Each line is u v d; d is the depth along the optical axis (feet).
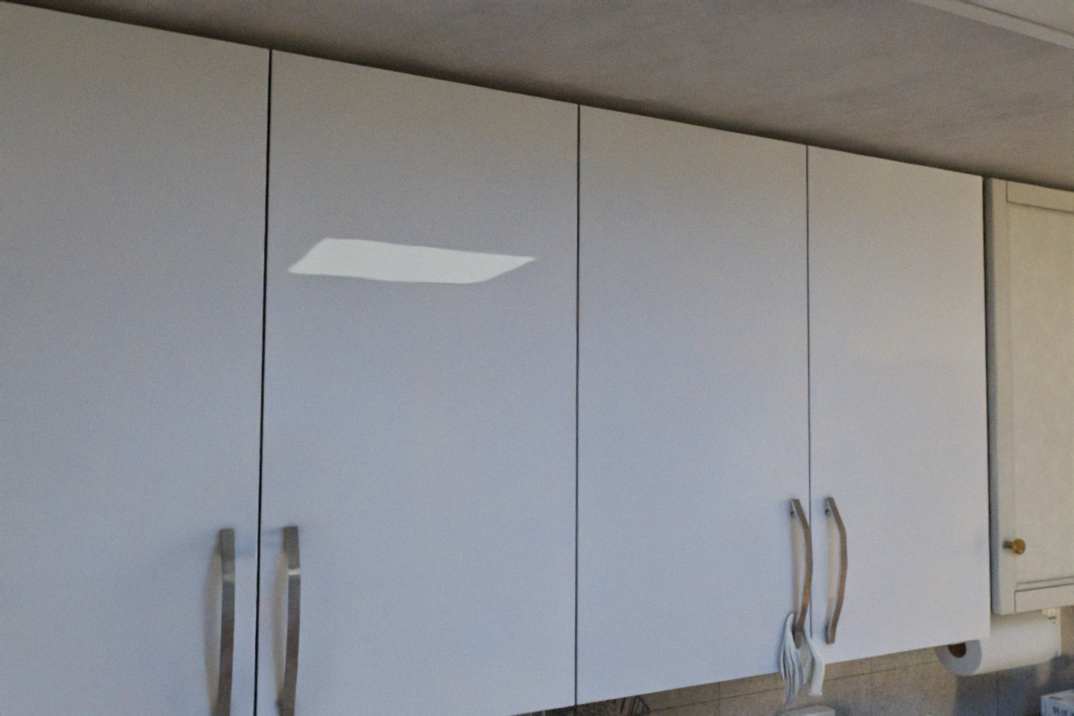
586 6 3.158
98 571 3.076
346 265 3.509
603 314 4.025
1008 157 5.021
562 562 3.878
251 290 3.344
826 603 4.541
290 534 3.335
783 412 4.468
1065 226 5.573
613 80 3.876
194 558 3.216
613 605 3.983
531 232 3.880
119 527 3.111
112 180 3.149
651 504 4.096
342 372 3.484
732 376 4.335
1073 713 5.666
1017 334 5.324
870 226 4.793
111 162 3.150
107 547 3.092
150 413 3.171
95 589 3.070
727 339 4.331
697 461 4.221
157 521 3.166
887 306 4.824
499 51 3.567
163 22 3.317
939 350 4.990
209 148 3.299
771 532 4.401
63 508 3.037
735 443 4.326
